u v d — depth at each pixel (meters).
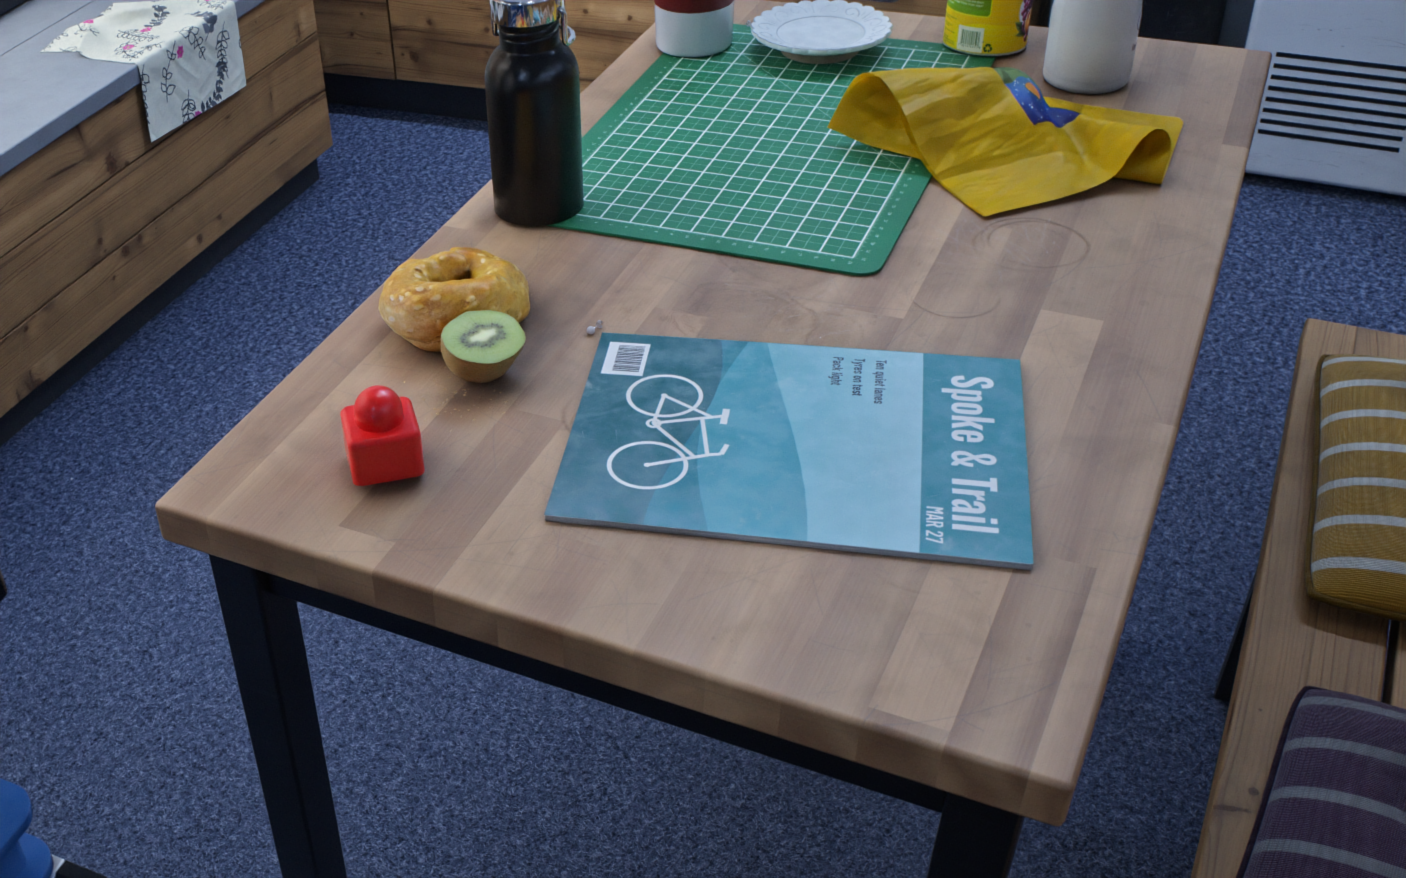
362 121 3.197
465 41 2.937
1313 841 0.895
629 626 0.818
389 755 1.763
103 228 2.442
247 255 2.800
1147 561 1.784
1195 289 0.973
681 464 0.913
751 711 0.775
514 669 0.915
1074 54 1.203
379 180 2.957
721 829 1.592
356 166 3.025
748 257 1.097
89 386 2.528
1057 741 0.702
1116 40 1.182
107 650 1.995
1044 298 0.995
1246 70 1.212
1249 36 2.291
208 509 0.967
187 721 1.865
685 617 0.815
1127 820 1.499
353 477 0.949
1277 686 1.051
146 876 1.682
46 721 1.908
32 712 1.925
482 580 0.868
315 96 2.859
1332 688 1.039
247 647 1.055
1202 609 1.705
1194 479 1.883
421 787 1.715
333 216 2.867
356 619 0.978
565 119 1.130
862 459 0.886
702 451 0.919
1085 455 0.861
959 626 0.773
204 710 1.875
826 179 1.168
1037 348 0.951
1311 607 1.104
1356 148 2.286
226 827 1.719
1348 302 2.123
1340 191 2.366
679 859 1.572
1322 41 2.226
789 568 0.831
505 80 1.116
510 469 0.946
